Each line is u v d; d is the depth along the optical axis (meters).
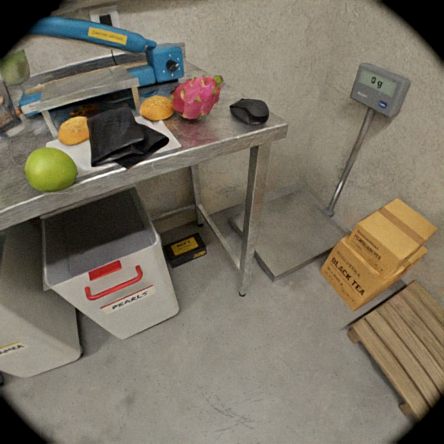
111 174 0.383
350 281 1.031
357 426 0.783
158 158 0.406
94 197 0.732
